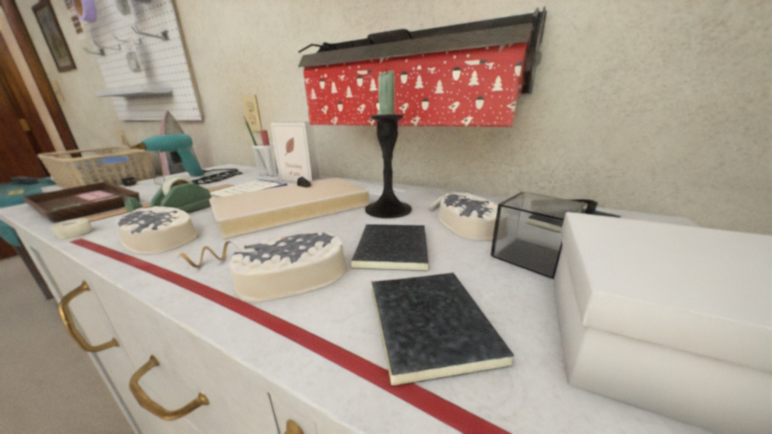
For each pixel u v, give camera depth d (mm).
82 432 1030
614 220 270
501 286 318
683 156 480
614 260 203
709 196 482
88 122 1612
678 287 172
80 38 1177
